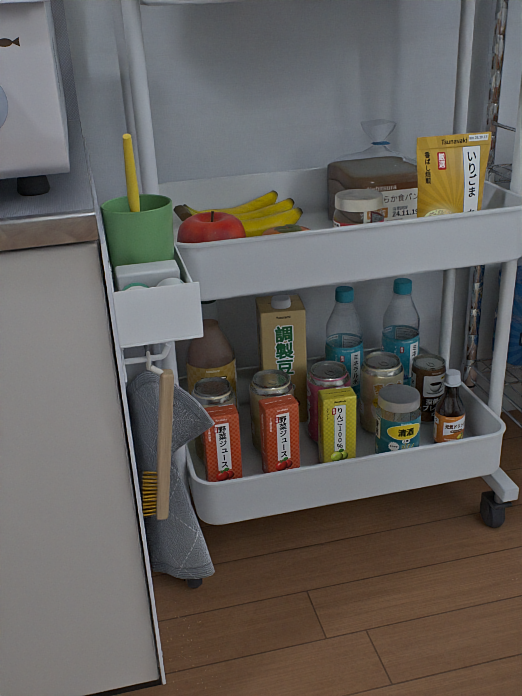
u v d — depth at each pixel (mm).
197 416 874
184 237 891
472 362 1378
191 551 837
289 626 1023
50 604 775
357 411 1263
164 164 1146
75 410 690
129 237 738
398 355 1248
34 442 694
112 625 805
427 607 1042
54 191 684
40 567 753
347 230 879
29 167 609
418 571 1106
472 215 904
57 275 634
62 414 689
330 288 1297
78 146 882
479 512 1220
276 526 1213
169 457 760
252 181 1144
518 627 1002
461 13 1043
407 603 1050
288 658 974
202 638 1011
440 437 1141
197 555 835
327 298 1304
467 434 1183
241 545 1176
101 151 1117
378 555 1141
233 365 1182
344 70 1149
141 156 853
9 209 633
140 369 1279
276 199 1125
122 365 702
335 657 972
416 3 1132
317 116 1169
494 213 913
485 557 1126
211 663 973
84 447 708
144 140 844
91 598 784
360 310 1328
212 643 1003
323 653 979
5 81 581
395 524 1203
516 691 913
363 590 1077
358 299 1318
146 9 1052
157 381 819
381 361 1162
